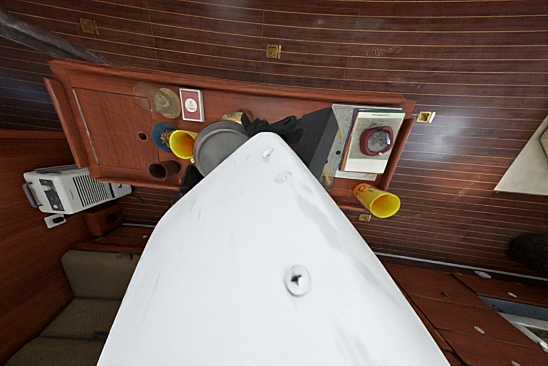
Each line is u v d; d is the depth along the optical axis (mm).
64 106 533
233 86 465
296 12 990
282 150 58
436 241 1461
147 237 1435
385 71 1061
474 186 1279
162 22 1049
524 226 1364
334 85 1099
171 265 50
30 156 1046
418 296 1159
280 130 94
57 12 1076
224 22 1026
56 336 1192
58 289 1260
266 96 494
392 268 1375
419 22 981
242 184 55
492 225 1378
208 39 1059
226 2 996
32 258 1110
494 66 1034
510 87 1065
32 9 1082
